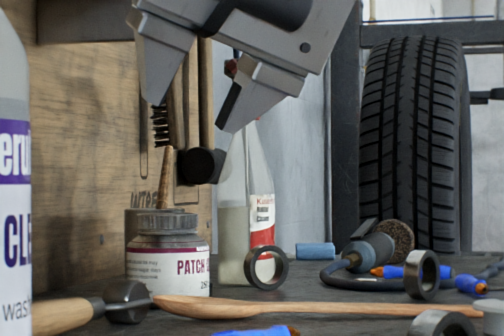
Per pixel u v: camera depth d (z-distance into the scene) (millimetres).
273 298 1183
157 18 614
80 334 915
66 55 1319
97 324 978
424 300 1154
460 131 2352
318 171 3045
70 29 1229
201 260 1107
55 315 877
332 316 1024
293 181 2723
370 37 3101
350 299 1168
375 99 2005
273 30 636
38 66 1244
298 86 656
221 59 2097
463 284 1218
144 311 984
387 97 1998
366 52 3962
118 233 1480
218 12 615
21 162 475
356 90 3104
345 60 3111
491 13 7383
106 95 1443
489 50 3845
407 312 1005
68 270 1319
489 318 893
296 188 2757
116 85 1478
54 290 1287
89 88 1387
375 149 1966
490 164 3844
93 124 1399
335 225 3113
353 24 3107
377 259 1493
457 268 1564
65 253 1311
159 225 1100
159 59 626
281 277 1281
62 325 886
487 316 896
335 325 960
